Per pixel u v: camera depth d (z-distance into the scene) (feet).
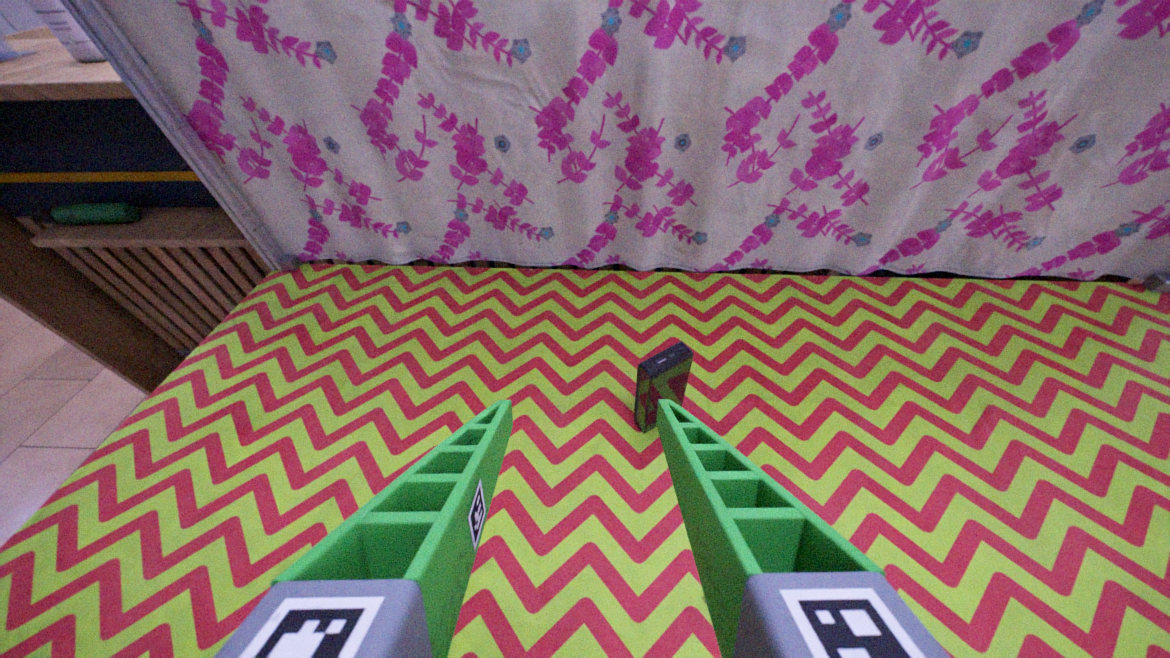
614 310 2.636
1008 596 1.527
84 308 4.383
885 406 2.094
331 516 1.803
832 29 1.861
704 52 1.950
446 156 2.467
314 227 2.913
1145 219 2.360
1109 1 1.716
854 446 1.951
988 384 2.165
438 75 2.138
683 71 2.020
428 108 2.269
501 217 2.718
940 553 1.631
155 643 1.509
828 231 2.607
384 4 1.931
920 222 2.537
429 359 2.402
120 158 3.376
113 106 3.070
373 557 0.274
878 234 2.553
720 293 2.715
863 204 2.475
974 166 2.235
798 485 1.832
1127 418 2.006
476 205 2.699
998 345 2.342
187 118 2.346
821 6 1.808
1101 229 2.465
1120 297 2.575
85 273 4.284
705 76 2.020
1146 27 1.769
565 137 2.292
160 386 2.327
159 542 1.751
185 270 4.225
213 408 2.213
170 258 4.084
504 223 2.747
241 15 1.996
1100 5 1.724
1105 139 2.078
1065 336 2.372
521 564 1.650
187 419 2.170
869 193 2.420
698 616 1.514
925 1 1.755
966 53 1.857
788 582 0.219
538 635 1.490
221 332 2.609
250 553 1.710
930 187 2.385
